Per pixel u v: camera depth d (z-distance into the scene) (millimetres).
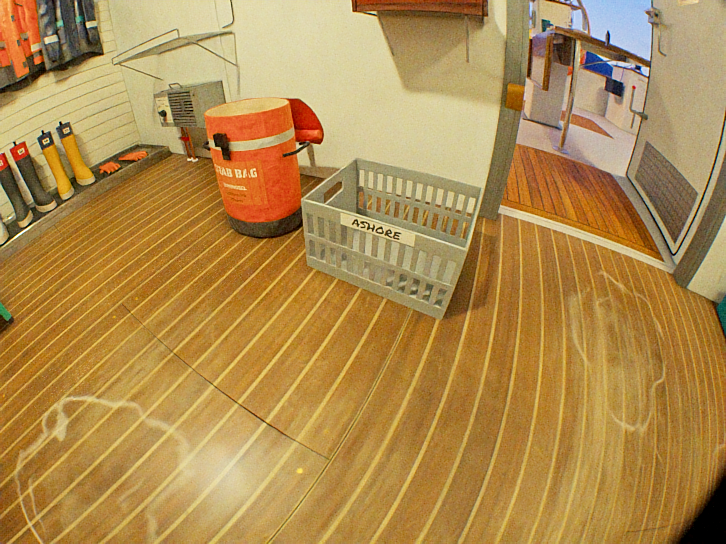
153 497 315
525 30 468
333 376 500
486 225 801
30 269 860
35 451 335
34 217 1170
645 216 683
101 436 398
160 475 350
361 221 565
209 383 507
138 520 274
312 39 840
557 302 521
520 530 184
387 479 330
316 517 294
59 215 1158
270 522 291
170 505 307
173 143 1630
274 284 713
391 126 872
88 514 260
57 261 885
